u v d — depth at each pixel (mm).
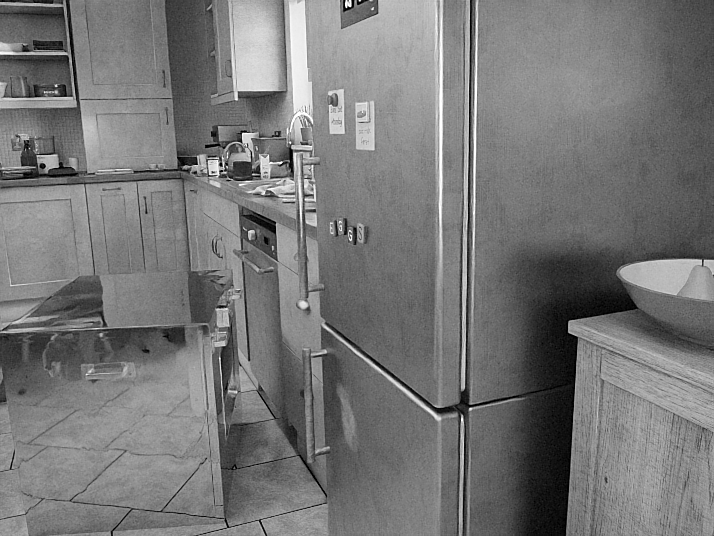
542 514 1190
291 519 1938
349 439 1468
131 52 4228
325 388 1597
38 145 4428
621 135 1089
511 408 1111
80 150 4538
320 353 1549
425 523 1134
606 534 1032
